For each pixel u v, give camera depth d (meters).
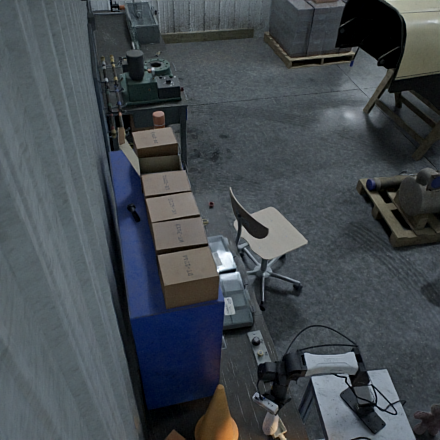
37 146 0.529
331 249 3.824
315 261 3.721
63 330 0.427
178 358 1.614
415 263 3.739
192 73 6.060
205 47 6.668
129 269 1.510
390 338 3.219
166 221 1.496
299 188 4.392
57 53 0.904
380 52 4.917
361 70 6.277
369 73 6.218
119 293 1.873
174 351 1.572
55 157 0.554
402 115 5.439
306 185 4.428
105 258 1.366
